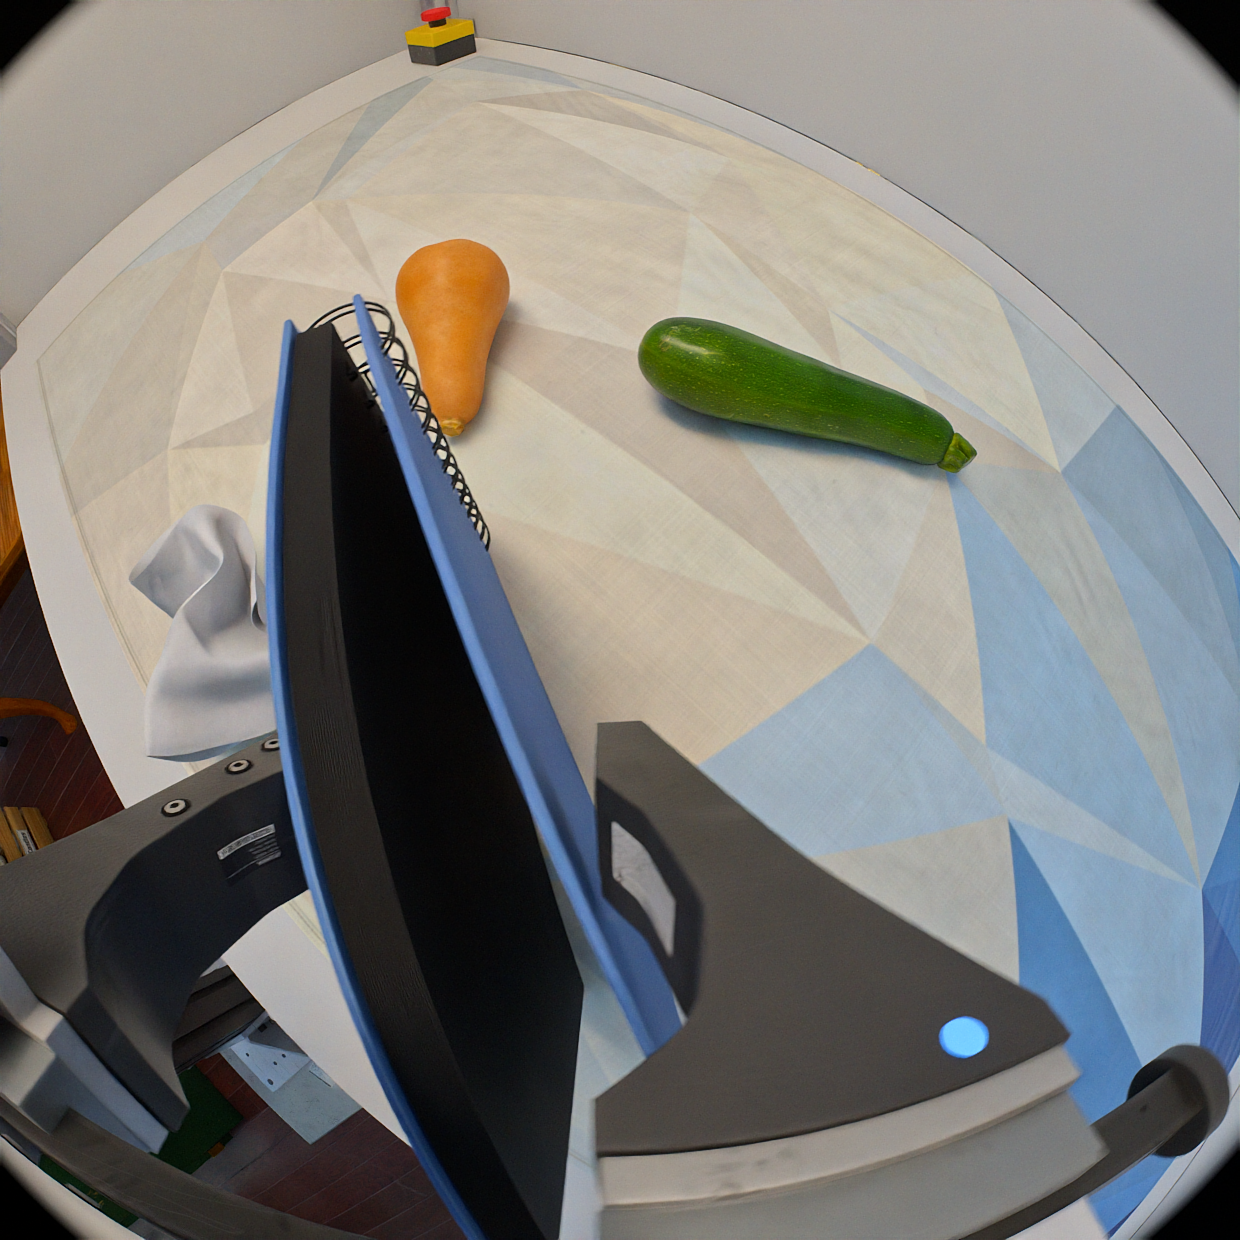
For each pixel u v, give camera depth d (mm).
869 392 258
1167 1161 140
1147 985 202
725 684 258
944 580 274
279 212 362
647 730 98
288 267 337
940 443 261
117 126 288
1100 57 141
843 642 264
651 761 87
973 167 309
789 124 400
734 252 336
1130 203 220
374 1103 196
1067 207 271
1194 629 270
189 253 354
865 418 260
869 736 252
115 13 161
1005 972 215
